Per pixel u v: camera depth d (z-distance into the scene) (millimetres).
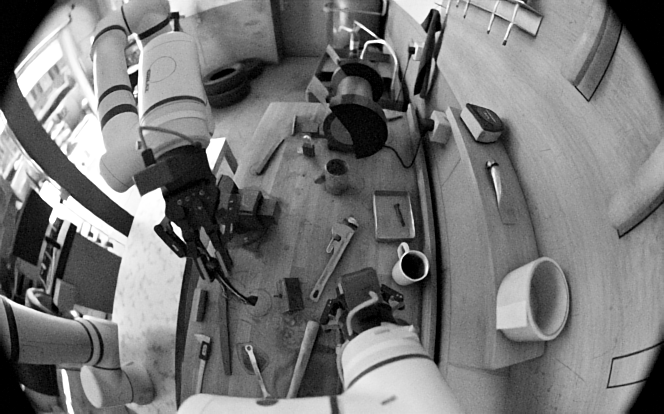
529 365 163
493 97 307
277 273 608
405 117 929
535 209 221
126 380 386
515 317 145
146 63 164
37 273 969
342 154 809
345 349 221
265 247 643
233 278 598
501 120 294
